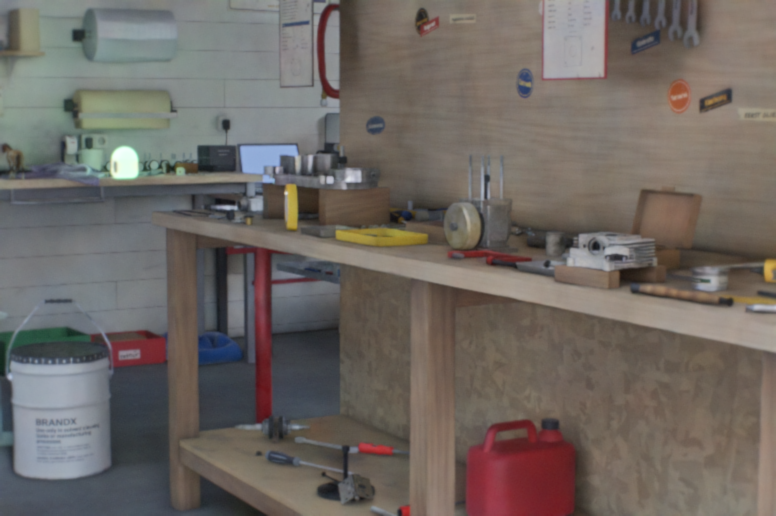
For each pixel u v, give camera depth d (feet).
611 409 10.807
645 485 10.499
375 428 14.080
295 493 11.694
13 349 15.168
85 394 14.843
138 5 22.596
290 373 20.796
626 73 10.435
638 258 7.913
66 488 14.467
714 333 6.803
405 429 13.600
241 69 23.615
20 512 13.597
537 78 11.413
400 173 13.419
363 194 11.747
